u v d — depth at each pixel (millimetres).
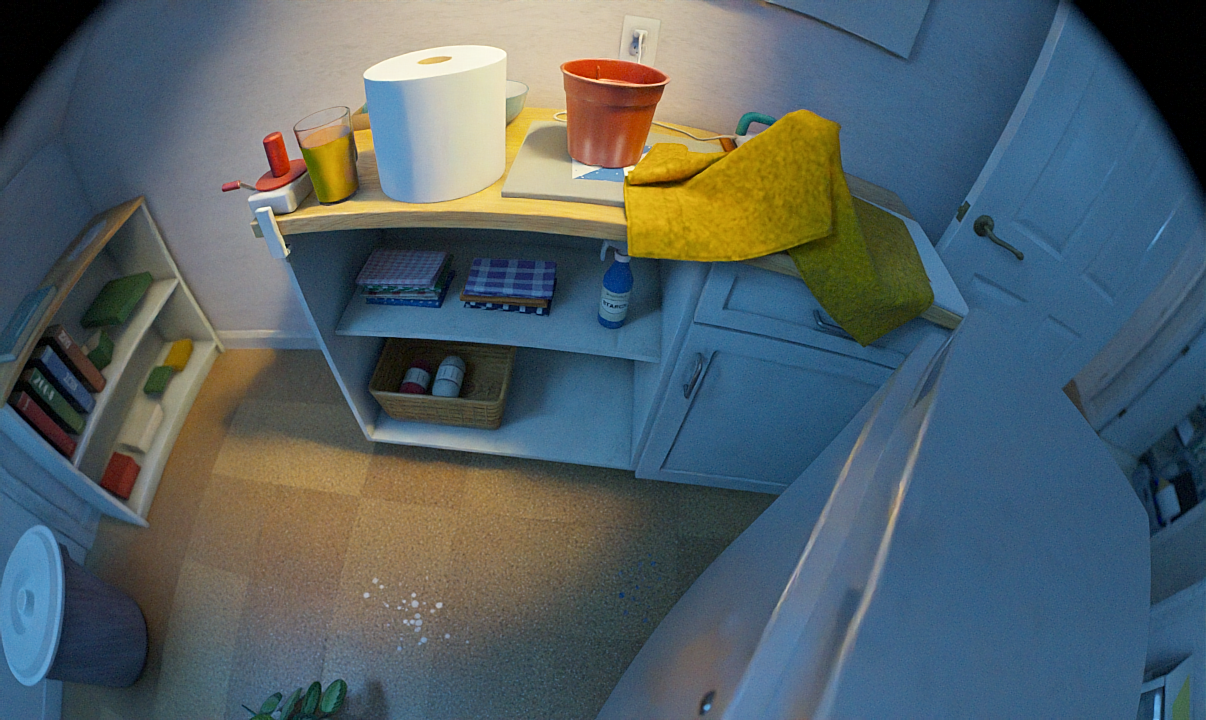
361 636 1145
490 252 1099
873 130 719
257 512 1257
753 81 694
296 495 1297
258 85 650
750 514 1407
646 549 1331
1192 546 941
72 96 360
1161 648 507
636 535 1346
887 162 779
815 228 546
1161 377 1264
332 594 1184
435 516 1316
